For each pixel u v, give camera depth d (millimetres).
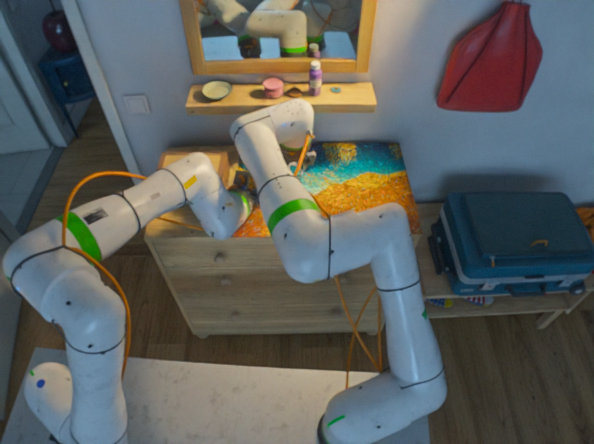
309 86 1310
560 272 1451
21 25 2259
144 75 1341
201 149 1559
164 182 936
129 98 1399
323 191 1426
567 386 1826
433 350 912
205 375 1175
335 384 1162
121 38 1231
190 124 1515
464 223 1533
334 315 1727
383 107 1475
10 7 2137
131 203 867
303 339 1994
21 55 2270
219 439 1067
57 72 2499
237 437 1071
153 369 1183
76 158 2783
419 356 900
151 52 1276
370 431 872
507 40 1173
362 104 1316
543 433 1698
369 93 1349
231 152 1549
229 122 1514
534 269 1424
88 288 673
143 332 2006
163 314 2068
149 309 2084
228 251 1381
